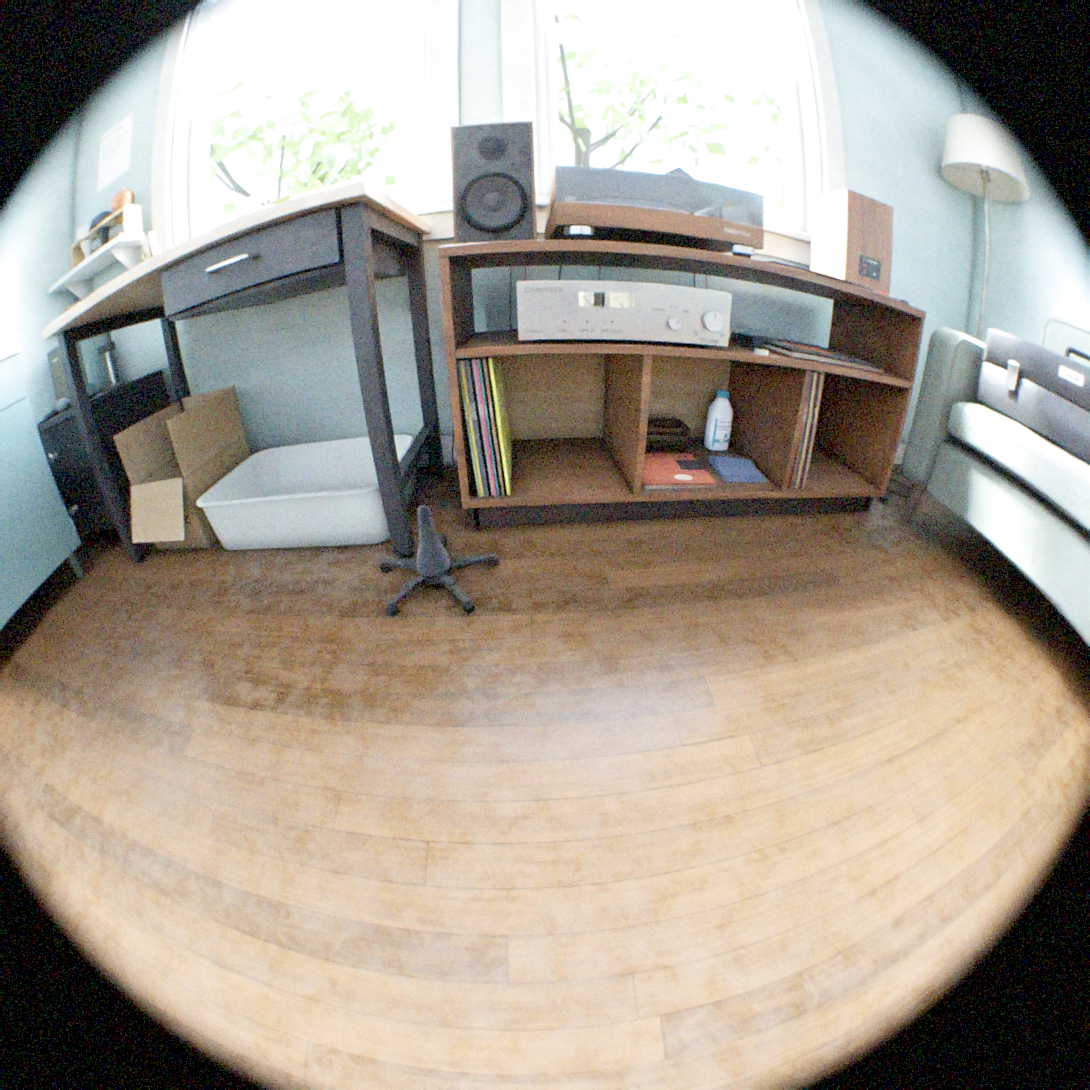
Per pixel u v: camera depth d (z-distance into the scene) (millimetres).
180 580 807
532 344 750
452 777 467
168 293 518
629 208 608
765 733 488
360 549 917
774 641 635
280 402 1186
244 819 373
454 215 675
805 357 754
